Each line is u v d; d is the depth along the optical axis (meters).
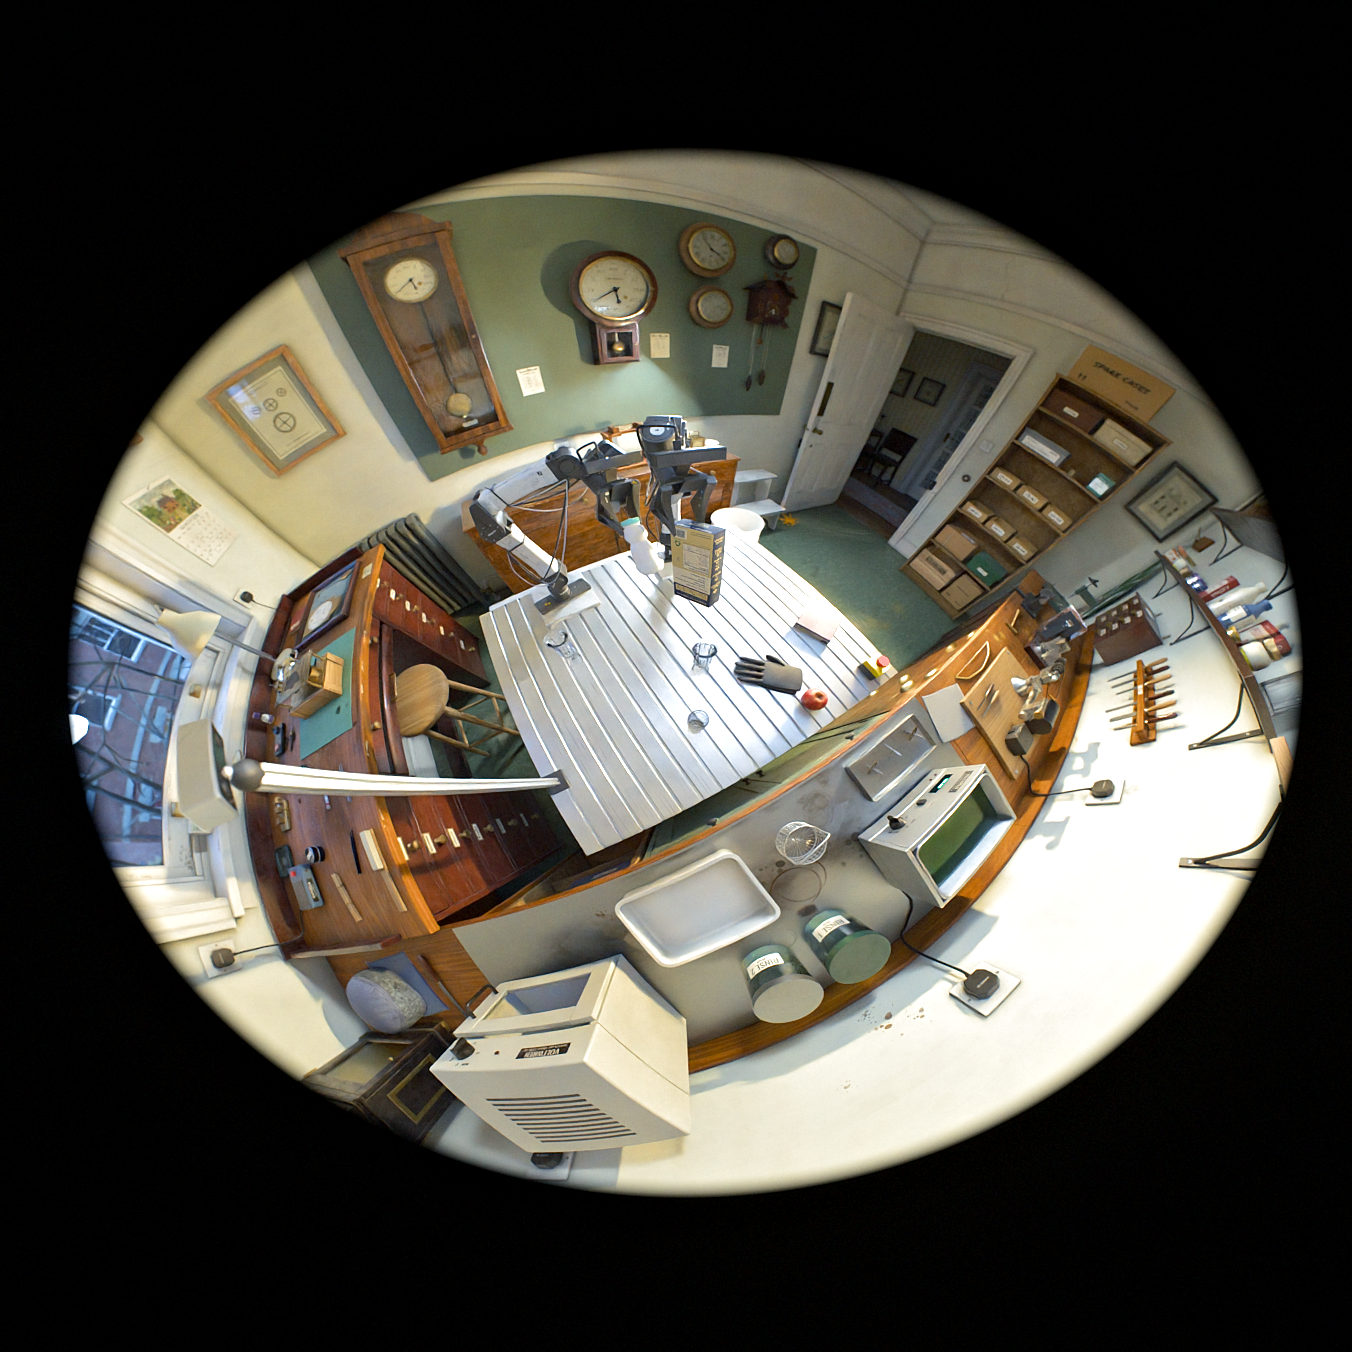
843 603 1.861
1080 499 0.673
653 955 0.316
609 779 0.675
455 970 0.280
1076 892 0.156
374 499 0.829
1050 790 0.406
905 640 1.742
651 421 0.337
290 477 0.445
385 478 0.783
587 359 0.743
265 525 0.491
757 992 0.241
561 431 1.069
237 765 0.064
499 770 1.305
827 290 0.507
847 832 0.464
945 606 1.875
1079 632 0.568
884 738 0.531
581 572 0.973
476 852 0.638
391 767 0.592
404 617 0.914
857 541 2.226
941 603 1.896
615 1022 0.181
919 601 1.928
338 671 0.515
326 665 0.476
